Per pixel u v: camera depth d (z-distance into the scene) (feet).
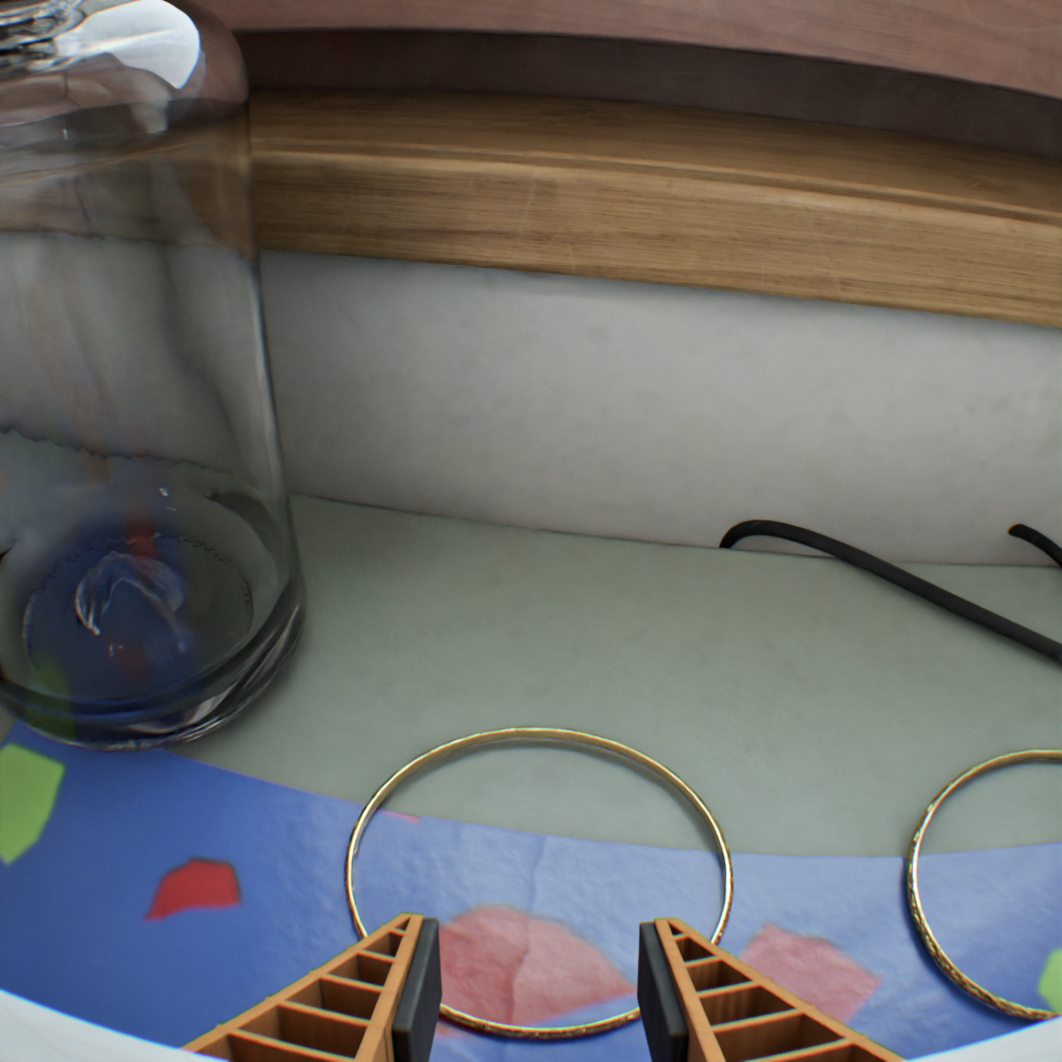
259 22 0.698
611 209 0.633
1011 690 0.581
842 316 0.692
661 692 0.588
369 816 0.471
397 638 0.617
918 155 0.735
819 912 0.426
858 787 0.512
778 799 0.506
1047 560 0.781
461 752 0.531
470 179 0.633
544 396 0.755
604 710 0.572
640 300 0.705
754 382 0.727
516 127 0.721
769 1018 0.229
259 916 0.398
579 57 0.816
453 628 0.632
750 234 0.629
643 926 0.330
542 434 0.772
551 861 0.458
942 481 0.751
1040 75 0.646
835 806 0.499
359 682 0.576
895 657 0.618
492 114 0.757
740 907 0.432
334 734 0.532
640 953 0.324
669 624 0.648
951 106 0.793
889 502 0.767
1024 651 0.616
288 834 0.454
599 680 0.596
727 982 0.279
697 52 0.802
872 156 0.717
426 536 0.721
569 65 0.821
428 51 0.827
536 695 0.580
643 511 0.798
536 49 0.817
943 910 0.418
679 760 0.535
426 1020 0.266
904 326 0.689
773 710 0.574
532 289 0.711
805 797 0.507
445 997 0.370
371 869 0.441
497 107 0.780
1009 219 0.606
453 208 0.645
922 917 0.406
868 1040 0.203
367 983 0.250
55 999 0.308
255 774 0.493
